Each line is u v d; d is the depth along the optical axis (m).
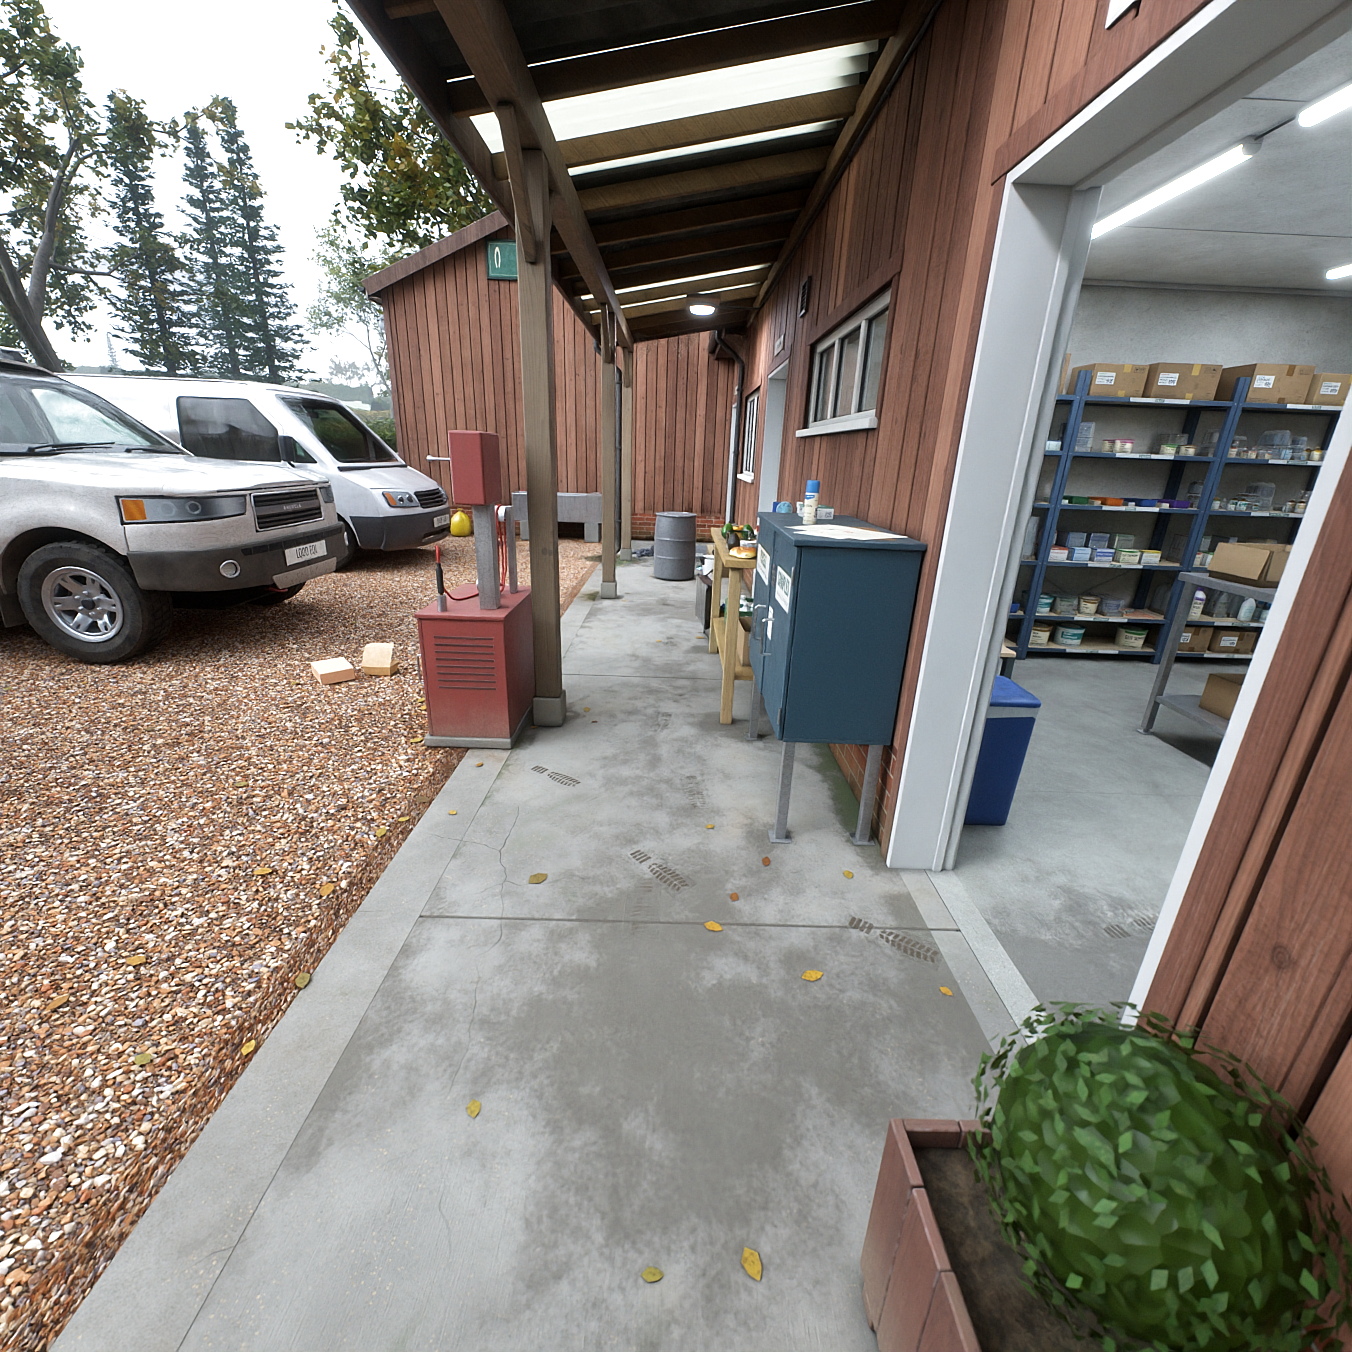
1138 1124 0.663
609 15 2.235
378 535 6.727
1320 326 4.353
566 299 5.513
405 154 14.852
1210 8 0.981
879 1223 1.026
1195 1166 0.631
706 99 2.820
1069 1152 0.661
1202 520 4.416
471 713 2.979
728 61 2.371
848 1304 1.086
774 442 5.901
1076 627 4.749
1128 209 2.976
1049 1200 0.653
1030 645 4.771
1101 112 1.244
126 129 22.839
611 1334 1.038
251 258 32.663
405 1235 1.156
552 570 3.023
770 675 2.427
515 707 3.113
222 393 6.302
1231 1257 0.601
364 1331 1.030
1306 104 2.136
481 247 8.912
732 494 8.335
